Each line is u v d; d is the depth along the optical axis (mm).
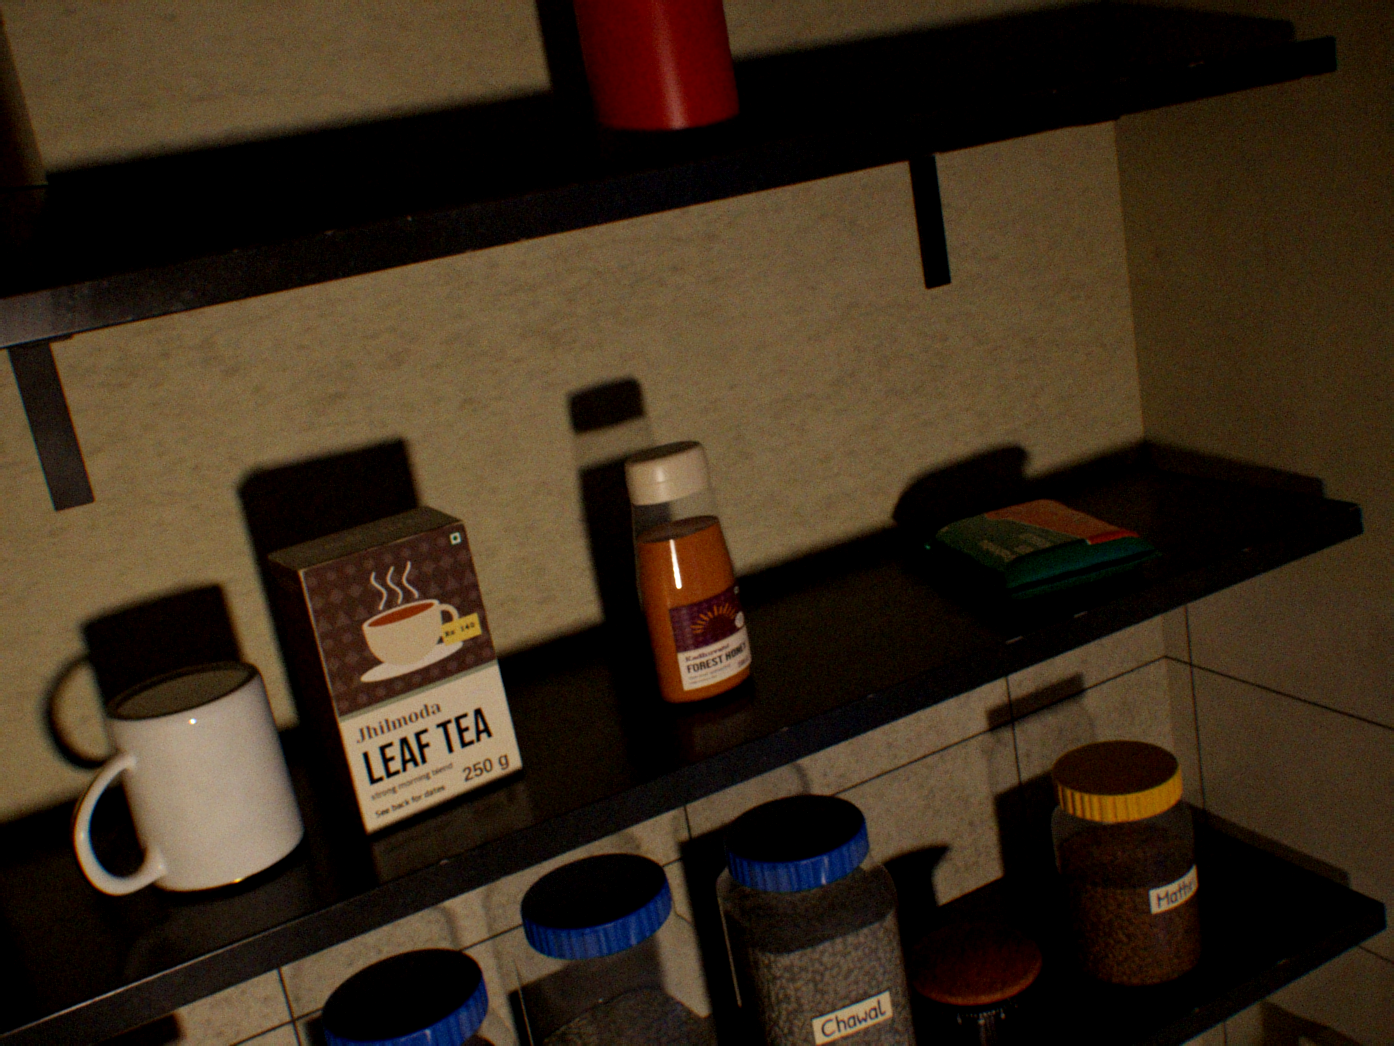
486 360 958
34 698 861
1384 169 966
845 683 874
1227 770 1254
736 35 1005
